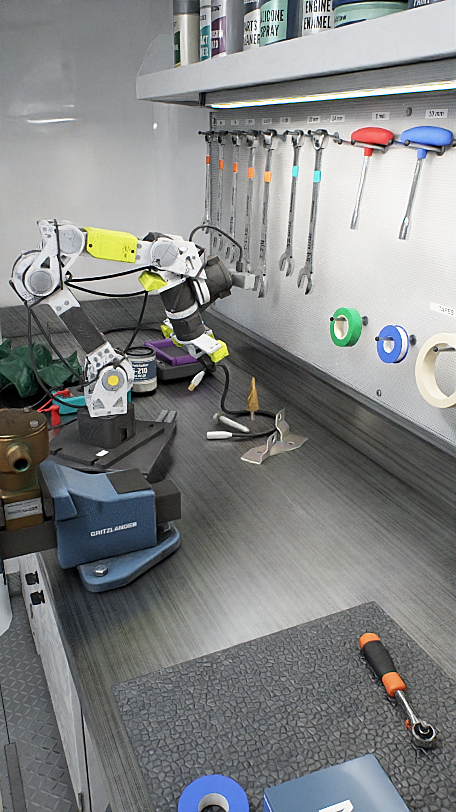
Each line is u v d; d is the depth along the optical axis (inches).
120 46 69.40
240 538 37.60
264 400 57.50
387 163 40.46
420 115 37.30
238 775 23.57
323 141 43.85
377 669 27.65
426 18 26.19
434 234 38.53
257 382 61.73
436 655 29.29
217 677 27.77
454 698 26.93
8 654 77.27
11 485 31.50
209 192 65.37
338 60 31.72
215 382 61.60
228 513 40.09
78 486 33.08
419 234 38.78
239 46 49.57
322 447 48.84
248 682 27.54
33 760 64.34
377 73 31.03
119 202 74.96
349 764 21.34
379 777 20.94
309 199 49.08
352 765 21.31
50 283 39.29
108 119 71.39
